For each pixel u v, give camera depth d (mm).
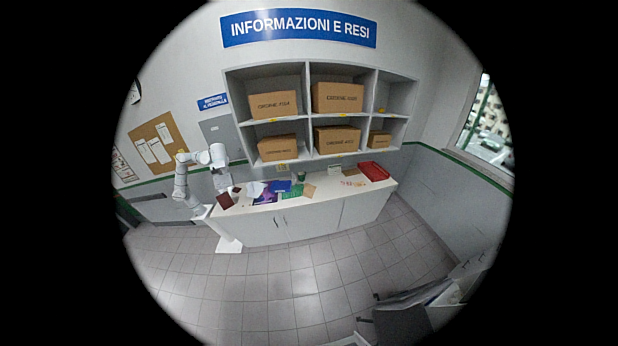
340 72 700
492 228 513
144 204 993
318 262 1217
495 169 534
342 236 1485
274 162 835
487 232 556
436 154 1167
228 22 398
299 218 1073
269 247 1382
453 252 906
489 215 561
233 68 424
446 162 1045
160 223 1262
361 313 732
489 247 503
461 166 865
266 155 808
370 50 679
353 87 635
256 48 564
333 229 1391
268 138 856
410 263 1037
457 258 834
